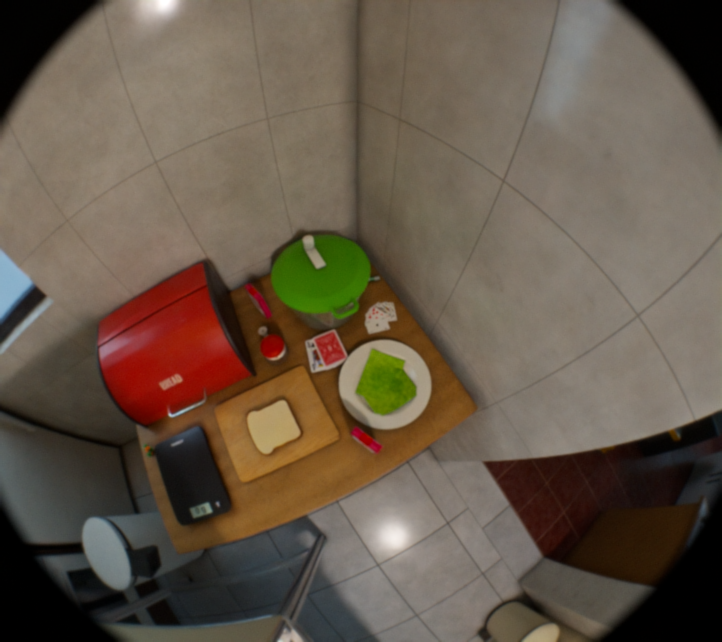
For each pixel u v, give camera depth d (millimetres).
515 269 352
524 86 188
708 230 77
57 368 485
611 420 249
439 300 591
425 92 320
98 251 401
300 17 270
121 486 864
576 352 293
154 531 604
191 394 532
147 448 474
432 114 338
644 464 924
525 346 392
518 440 493
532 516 930
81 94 160
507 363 453
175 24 176
